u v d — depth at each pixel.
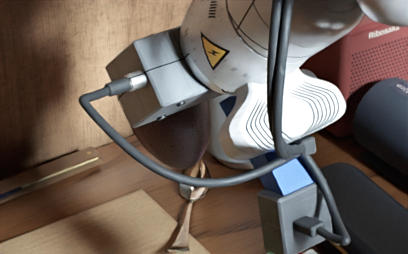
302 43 0.591
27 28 0.949
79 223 0.926
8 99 0.971
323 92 0.665
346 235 0.637
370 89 0.988
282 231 0.662
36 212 0.949
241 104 0.642
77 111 1.022
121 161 1.017
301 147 0.646
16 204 0.960
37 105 0.993
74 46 0.986
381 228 0.859
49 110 1.003
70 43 0.982
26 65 0.966
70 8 0.965
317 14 0.571
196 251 0.891
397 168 0.966
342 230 0.642
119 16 1.000
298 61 0.623
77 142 1.040
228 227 0.926
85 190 0.977
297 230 0.663
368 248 0.839
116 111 1.050
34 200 0.964
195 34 0.643
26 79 0.973
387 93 0.976
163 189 0.976
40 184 0.982
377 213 0.877
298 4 0.569
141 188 0.978
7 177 1.010
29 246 0.900
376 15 0.520
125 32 1.013
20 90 0.974
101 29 0.995
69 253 0.891
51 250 0.895
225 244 0.906
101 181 0.989
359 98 1.023
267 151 0.647
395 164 0.965
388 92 0.976
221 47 0.625
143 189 0.977
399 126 0.950
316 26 0.574
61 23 0.967
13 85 0.967
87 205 0.957
